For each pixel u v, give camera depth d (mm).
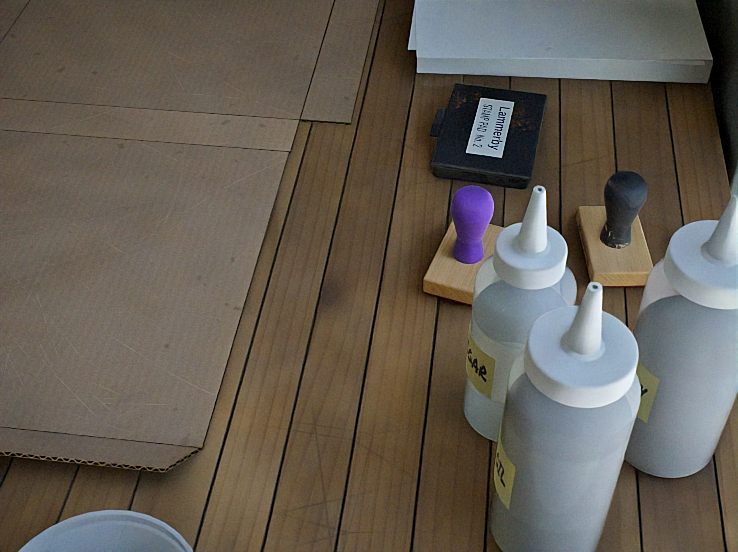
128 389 698
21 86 951
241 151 880
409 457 661
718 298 539
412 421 681
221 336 731
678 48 947
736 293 535
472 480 648
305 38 1005
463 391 698
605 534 620
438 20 984
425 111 925
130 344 726
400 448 666
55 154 879
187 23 1026
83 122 911
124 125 908
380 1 1060
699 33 965
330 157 879
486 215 726
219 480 649
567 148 886
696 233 563
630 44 953
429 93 944
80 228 812
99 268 780
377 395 696
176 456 649
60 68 971
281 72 964
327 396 696
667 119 914
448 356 721
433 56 941
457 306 754
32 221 819
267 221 817
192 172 861
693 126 907
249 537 620
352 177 860
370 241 804
